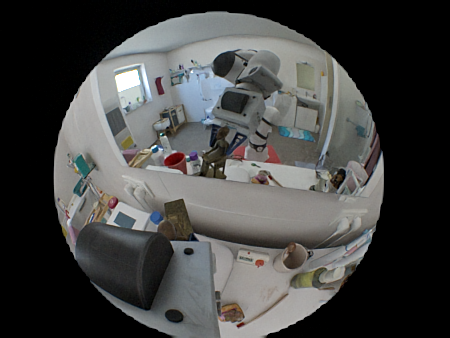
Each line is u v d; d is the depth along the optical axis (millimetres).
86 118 224
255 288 242
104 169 442
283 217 272
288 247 190
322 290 154
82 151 456
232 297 231
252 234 386
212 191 276
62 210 619
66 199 767
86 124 248
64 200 717
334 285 108
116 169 377
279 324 116
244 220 329
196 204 341
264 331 108
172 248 64
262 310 179
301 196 208
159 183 325
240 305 207
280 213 264
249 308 194
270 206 256
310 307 124
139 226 306
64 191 734
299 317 110
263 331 109
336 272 92
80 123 257
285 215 264
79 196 819
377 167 67
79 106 185
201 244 77
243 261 293
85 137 315
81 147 422
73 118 249
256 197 248
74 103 173
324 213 219
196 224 458
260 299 211
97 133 262
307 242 349
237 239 458
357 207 165
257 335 100
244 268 296
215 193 278
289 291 205
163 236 54
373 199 122
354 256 120
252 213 293
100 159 386
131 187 388
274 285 236
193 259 59
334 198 181
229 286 259
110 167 391
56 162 528
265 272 274
